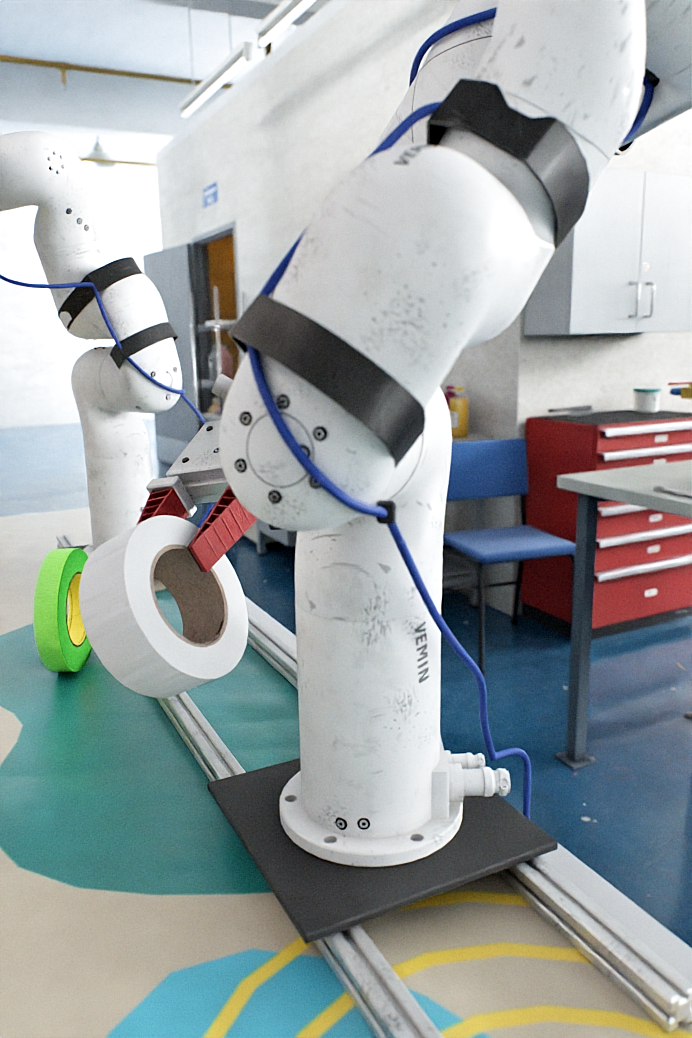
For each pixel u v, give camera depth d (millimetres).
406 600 482
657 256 3271
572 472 3235
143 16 7271
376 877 490
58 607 809
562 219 416
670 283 3329
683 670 3029
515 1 389
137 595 505
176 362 1144
